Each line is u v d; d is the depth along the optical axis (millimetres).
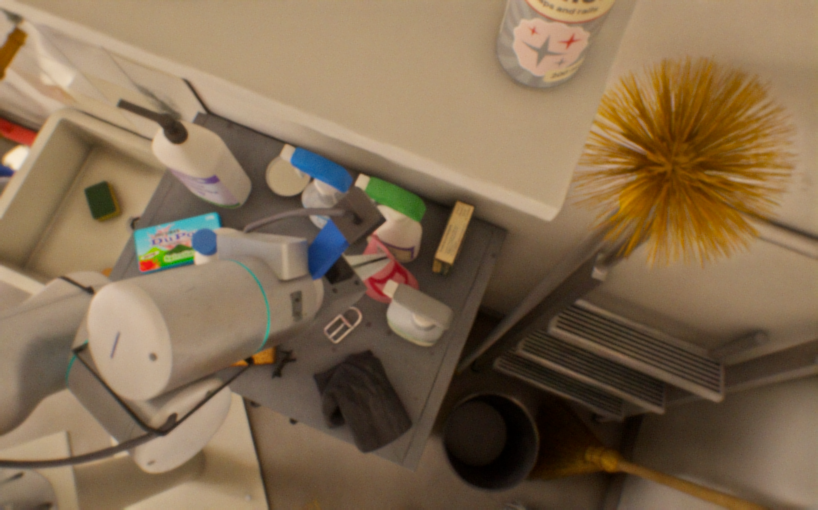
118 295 443
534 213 366
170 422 482
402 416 916
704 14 421
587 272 912
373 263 745
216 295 484
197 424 524
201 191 959
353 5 381
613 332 1109
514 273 1277
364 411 879
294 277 555
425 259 1008
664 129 422
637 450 1639
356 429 887
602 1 285
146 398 454
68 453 978
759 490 1070
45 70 1232
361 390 882
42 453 978
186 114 1123
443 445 1469
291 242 547
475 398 1664
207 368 483
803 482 971
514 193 351
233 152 1055
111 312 448
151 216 1027
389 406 905
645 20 449
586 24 302
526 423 1532
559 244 991
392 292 726
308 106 364
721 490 1183
